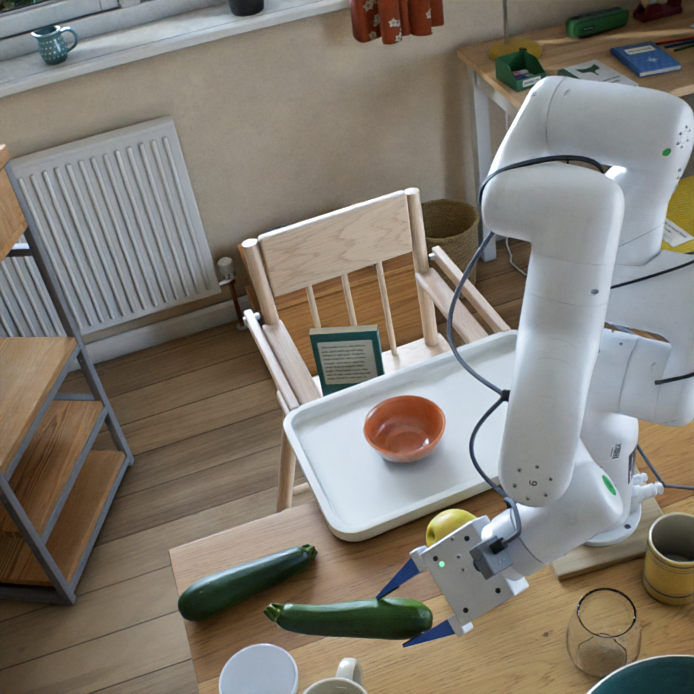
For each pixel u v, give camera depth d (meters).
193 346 2.831
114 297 2.635
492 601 0.980
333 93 2.578
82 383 2.752
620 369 1.012
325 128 2.636
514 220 0.882
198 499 2.341
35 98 2.284
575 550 1.192
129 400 2.668
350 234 1.615
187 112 2.458
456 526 1.178
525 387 0.868
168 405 2.633
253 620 1.175
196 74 2.403
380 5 2.322
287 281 1.619
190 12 2.453
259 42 2.411
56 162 2.331
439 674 1.088
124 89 2.356
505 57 2.366
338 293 2.512
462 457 1.339
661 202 0.955
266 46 2.425
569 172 0.857
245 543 1.275
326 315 2.543
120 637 2.037
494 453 1.338
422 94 2.679
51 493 2.061
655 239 0.973
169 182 2.482
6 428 1.923
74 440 2.190
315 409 1.438
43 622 2.087
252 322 1.609
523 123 0.913
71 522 2.237
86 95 2.329
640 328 1.002
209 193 2.629
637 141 0.875
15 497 1.884
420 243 1.682
